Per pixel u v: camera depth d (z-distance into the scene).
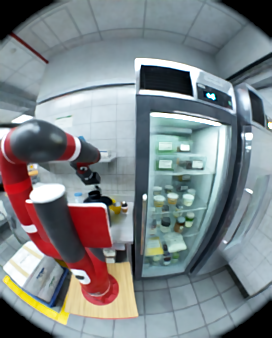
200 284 0.615
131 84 0.925
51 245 0.231
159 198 0.699
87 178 0.649
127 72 0.892
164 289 0.662
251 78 0.416
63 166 1.126
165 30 0.551
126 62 0.852
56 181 1.170
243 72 0.473
